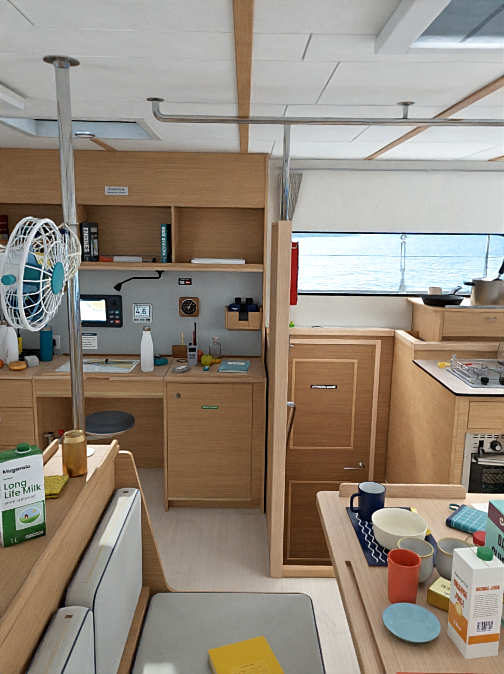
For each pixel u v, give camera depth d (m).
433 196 3.461
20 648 1.030
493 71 1.529
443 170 3.401
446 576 1.338
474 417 2.486
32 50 1.406
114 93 1.828
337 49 1.353
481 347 3.053
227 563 2.709
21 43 1.356
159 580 1.824
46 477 1.480
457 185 3.450
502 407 2.479
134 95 1.849
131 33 1.266
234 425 3.098
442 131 2.429
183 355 3.470
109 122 2.683
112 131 2.691
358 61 1.451
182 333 3.458
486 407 2.478
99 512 1.573
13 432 3.096
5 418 3.081
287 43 1.314
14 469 1.175
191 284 3.417
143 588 1.815
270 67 1.506
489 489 2.680
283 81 1.644
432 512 1.692
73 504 1.321
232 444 3.119
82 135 2.626
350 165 3.423
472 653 1.120
